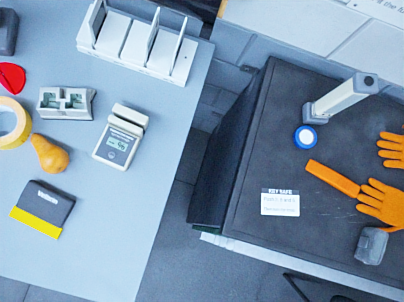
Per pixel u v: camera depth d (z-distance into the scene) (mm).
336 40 843
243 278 1797
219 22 911
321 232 881
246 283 1795
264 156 891
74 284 840
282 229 866
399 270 899
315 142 901
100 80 937
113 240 872
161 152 930
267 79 935
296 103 933
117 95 937
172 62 871
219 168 1195
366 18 745
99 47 901
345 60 910
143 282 1713
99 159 853
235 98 1353
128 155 863
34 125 888
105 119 921
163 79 957
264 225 860
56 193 839
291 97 933
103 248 864
